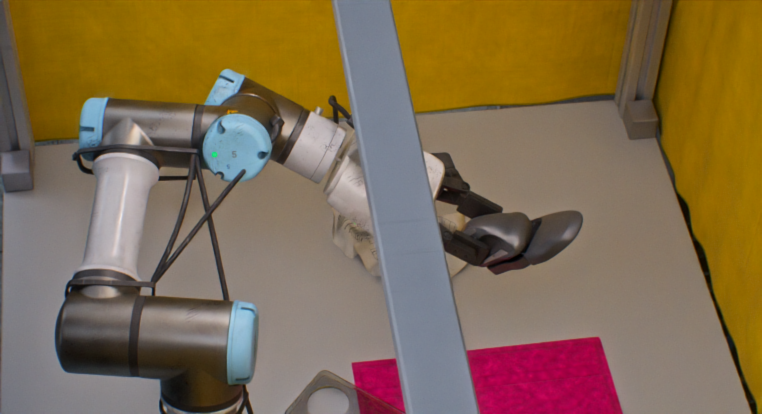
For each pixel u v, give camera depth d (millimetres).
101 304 1484
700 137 2076
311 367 1975
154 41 2101
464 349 891
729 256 1989
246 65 2160
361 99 1016
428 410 863
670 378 1975
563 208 2153
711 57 1994
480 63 2214
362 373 1966
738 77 1909
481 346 2001
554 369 1976
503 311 2038
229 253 2091
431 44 2171
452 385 874
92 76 2136
